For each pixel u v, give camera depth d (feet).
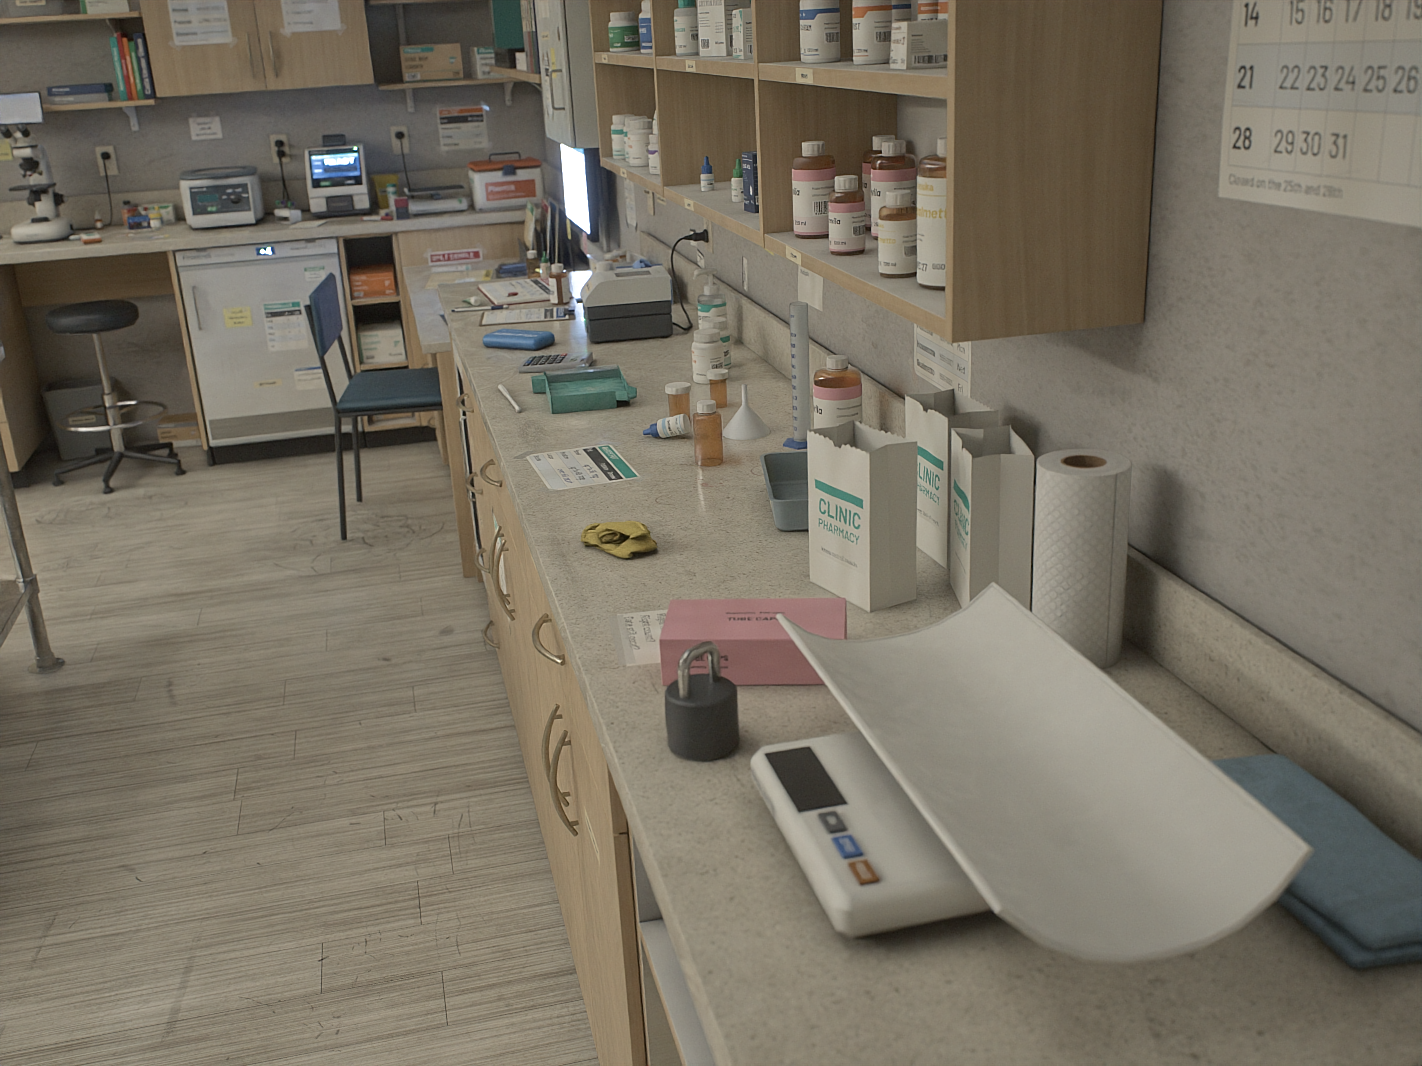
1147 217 4.764
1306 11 3.863
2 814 10.333
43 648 12.670
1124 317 4.867
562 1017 7.896
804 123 6.718
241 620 13.557
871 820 3.798
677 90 8.823
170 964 8.541
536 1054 7.624
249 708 11.760
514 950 8.492
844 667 4.454
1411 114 3.520
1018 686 4.277
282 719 11.538
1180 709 4.634
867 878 3.528
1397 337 3.687
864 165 6.667
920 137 6.566
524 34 13.786
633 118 10.545
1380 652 3.913
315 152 18.401
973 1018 3.280
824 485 5.593
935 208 5.153
